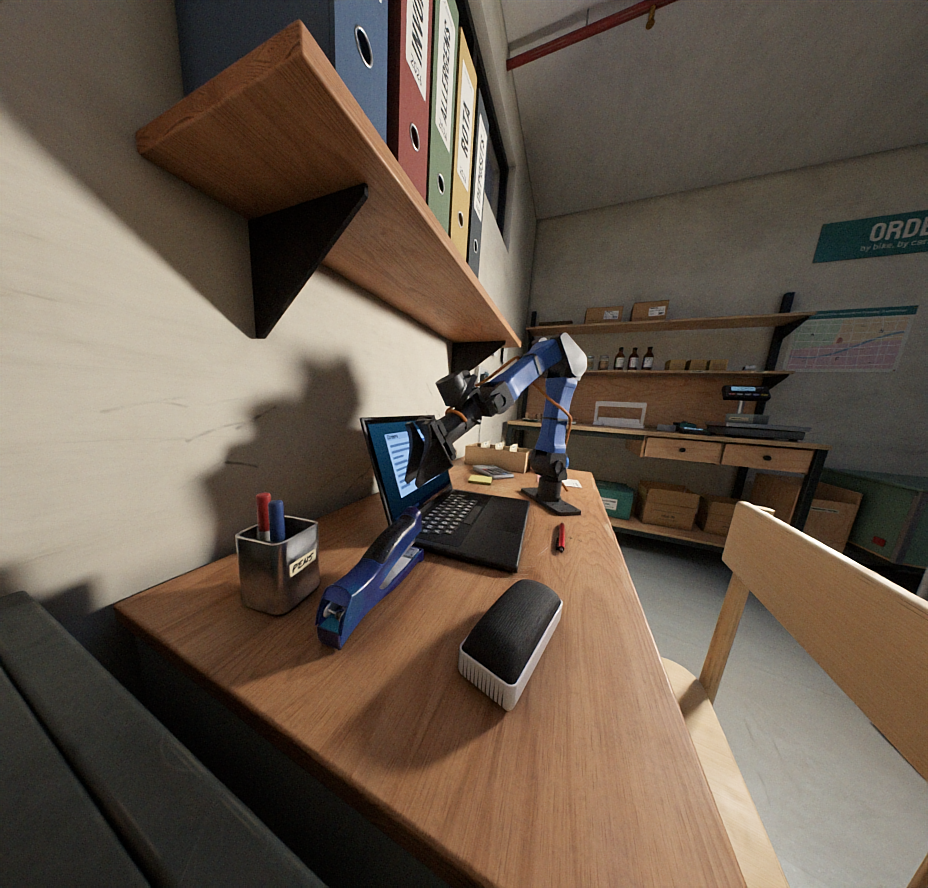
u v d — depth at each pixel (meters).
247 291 0.423
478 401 0.570
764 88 1.411
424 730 0.214
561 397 0.682
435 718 0.223
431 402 1.032
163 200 0.329
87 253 0.284
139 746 0.150
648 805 0.180
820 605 0.319
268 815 0.260
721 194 1.997
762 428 1.646
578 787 0.187
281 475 0.512
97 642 0.324
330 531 0.524
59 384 0.278
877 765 0.804
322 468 0.598
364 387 0.688
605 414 2.463
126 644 0.347
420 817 0.169
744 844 0.346
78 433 0.293
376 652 0.278
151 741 0.152
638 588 1.563
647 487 2.171
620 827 0.170
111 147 0.289
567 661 0.280
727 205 1.993
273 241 0.396
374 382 0.720
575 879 0.150
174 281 0.346
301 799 0.230
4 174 0.239
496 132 1.433
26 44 0.241
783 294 1.948
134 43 0.295
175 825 0.123
